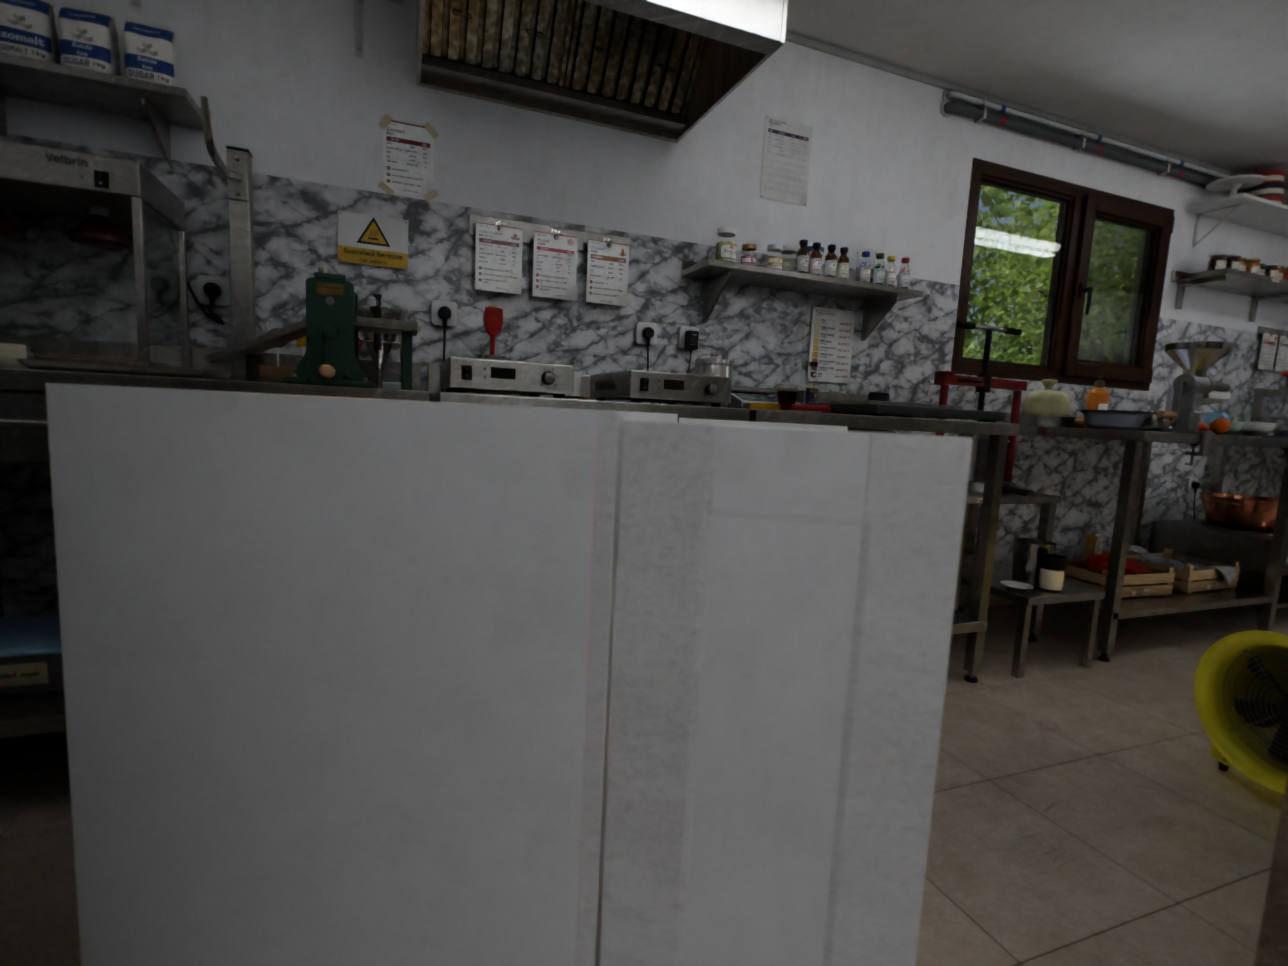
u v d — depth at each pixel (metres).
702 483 0.584
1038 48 2.379
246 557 0.651
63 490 0.671
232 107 1.788
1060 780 1.606
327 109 1.871
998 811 1.463
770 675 0.598
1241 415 3.697
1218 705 1.681
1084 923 1.141
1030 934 1.110
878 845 0.600
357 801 0.665
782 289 2.464
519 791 0.639
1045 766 1.670
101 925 0.729
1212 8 2.111
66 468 0.668
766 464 0.575
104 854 0.717
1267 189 3.245
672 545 0.594
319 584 0.643
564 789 0.632
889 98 2.563
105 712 0.695
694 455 0.582
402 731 0.649
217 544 0.654
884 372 2.726
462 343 2.089
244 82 1.790
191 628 0.669
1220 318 3.514
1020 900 1.190
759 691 0.601
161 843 0.705
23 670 1.318
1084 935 1.114
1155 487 3.495
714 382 1.730
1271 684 1.574
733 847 0.622
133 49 1.582
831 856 0.610
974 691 2.122
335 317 1.345
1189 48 2.333
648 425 0.585
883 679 0.582
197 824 0.695
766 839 0.617
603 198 2.197
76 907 1.066
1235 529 3.111
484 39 1.872
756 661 0.598
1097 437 2.471
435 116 1.976
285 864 0.686
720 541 0.590
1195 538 3.180
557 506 0.601
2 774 1.415
